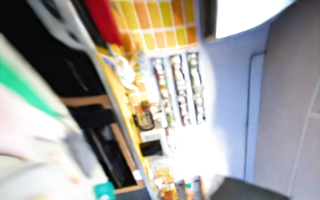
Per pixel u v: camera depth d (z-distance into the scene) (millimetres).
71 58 1292
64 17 1216
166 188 2903
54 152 517
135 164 1845
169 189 2928
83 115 1427
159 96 2076
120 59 1719
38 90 575
